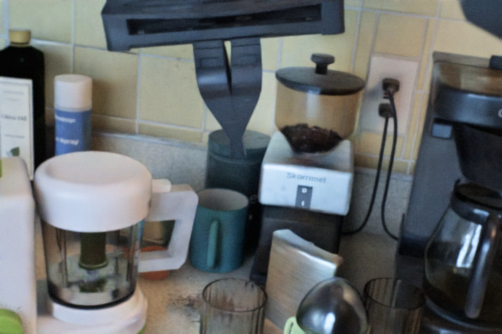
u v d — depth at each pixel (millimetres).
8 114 1028
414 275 884
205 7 411
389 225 1081
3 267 638
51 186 654
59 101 1026
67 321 708
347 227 1094
